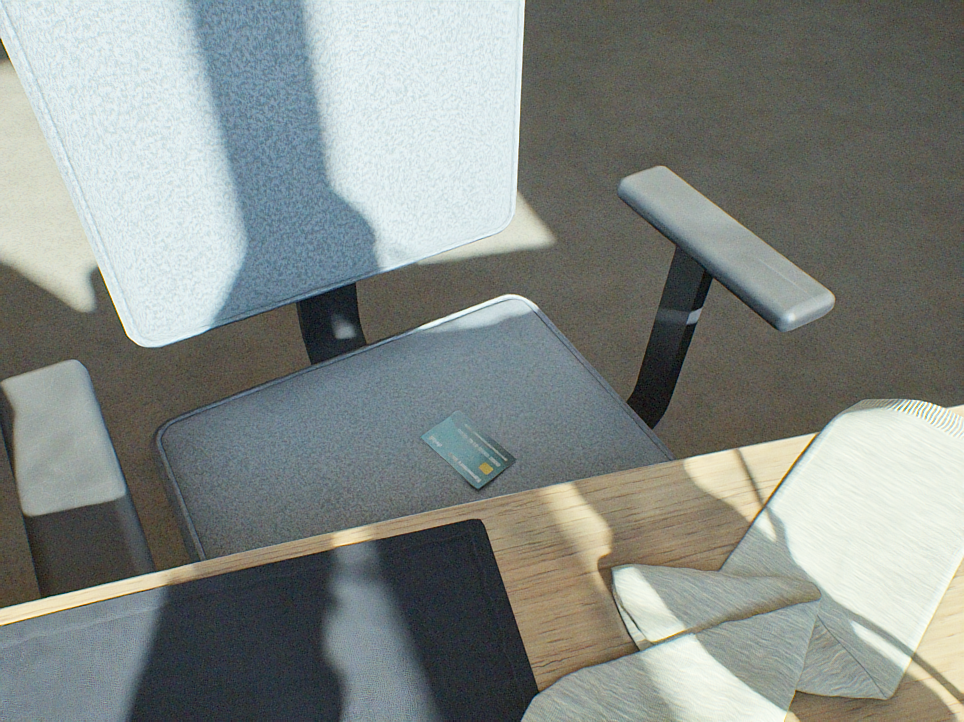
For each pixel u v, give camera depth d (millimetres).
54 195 1829
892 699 372
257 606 387
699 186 1945
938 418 482
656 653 372
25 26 562
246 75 651
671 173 783
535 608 392
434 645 377
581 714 357
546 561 410
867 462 458
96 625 380
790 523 429
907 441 469
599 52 2405
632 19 2559
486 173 829
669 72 2330
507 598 394
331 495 754
